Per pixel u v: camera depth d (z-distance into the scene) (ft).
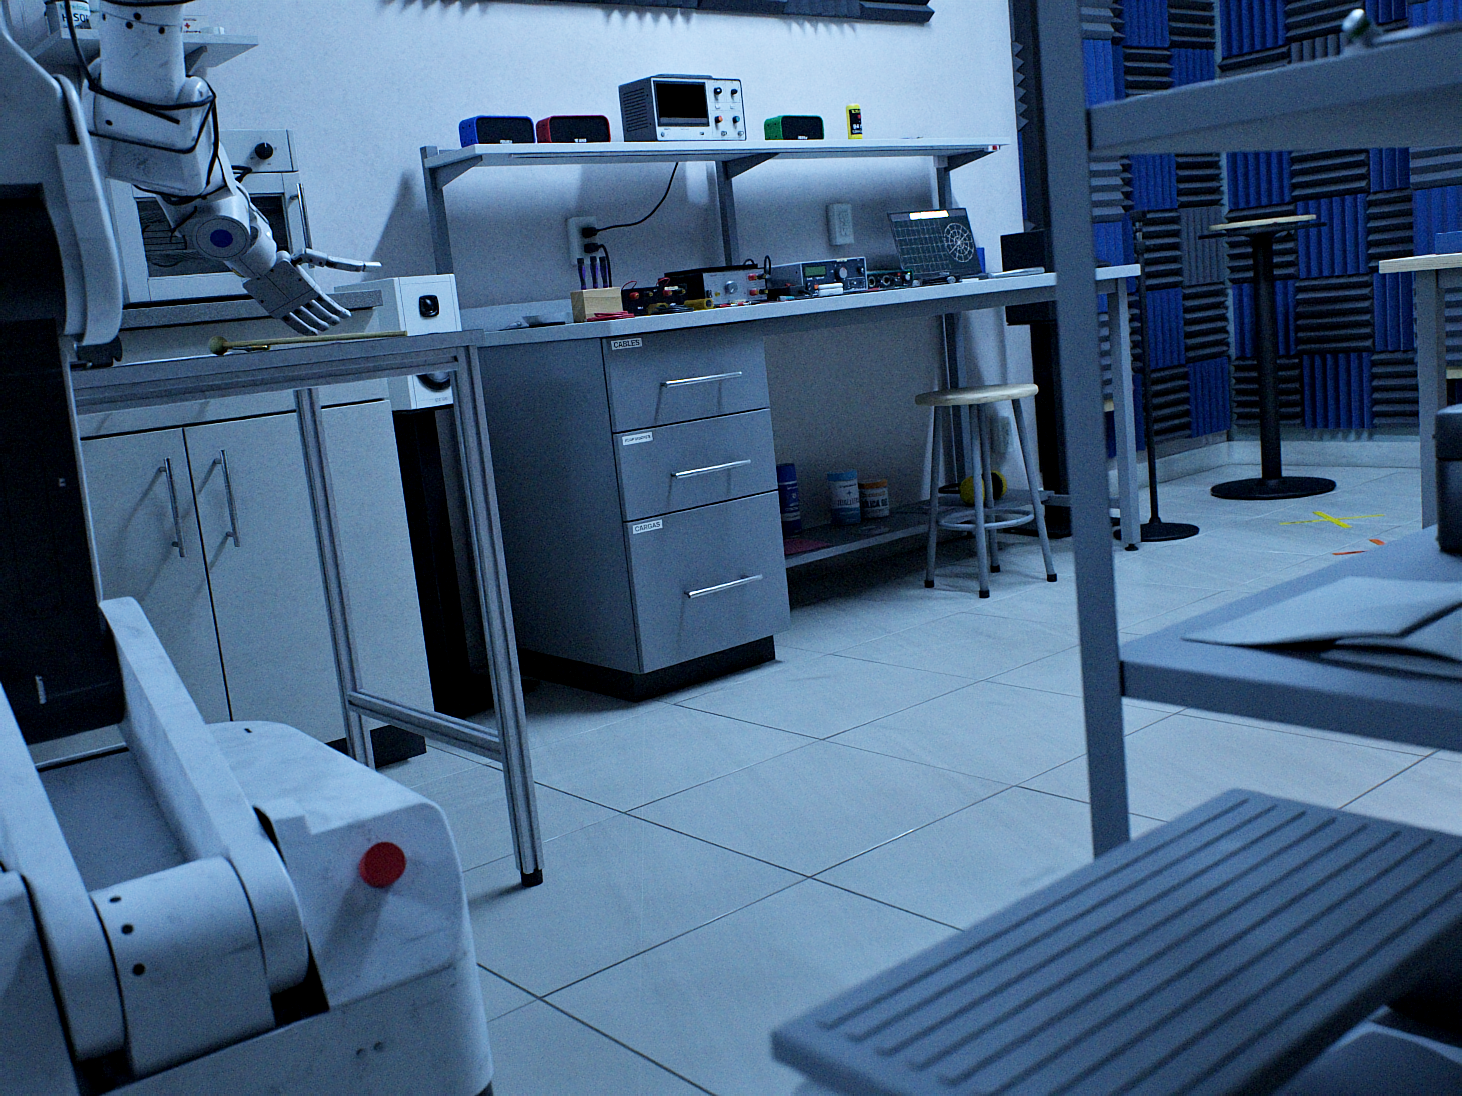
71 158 4.589
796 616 12.289
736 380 10.249
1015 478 15.811
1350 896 2.605
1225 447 18.366
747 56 13.036
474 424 6.655
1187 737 8.177
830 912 6.358
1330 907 2.561
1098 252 15.758
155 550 8.045
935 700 9.413
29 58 4.576
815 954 5.970
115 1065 4.047
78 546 4.824
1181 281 17.356
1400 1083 3.679
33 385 4.630
